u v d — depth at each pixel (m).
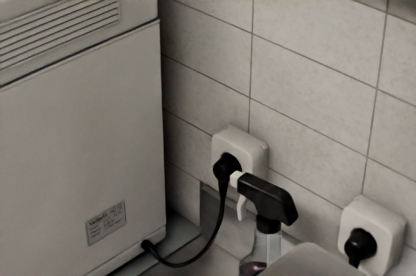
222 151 1.124
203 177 1.248
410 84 0.877
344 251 1.019
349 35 0.914
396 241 0.960
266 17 1.002
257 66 1.052
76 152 1.037
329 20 0.927
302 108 1.022
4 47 0.879
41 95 0.952
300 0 0.947
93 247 1.142
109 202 1.128
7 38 0.878
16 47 0.889
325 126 1.004
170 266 1.221
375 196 0.989
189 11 1.108
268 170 1.124
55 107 0.977
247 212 1.193
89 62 0.988
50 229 1.059
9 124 0.932
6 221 0.992
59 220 1.066
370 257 0.988
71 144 1.024
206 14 1.084
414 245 0.972
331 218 1.067
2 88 0.903
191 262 1.220
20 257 1.038
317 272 0.799
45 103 0.962
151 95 1.101
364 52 0.907
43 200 1.027
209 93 1.150
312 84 0.991
